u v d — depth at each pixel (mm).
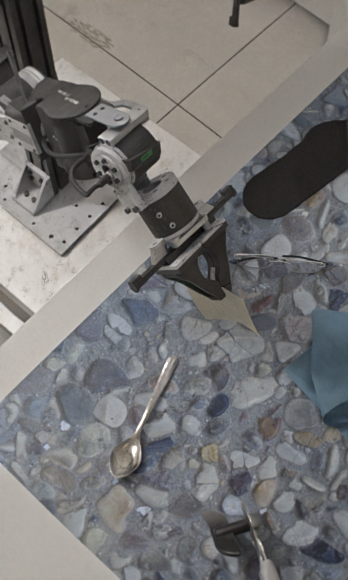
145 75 2500
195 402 1315
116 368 1337
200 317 1367
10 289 1728
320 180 1454
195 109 2451
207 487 1265
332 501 1253
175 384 1326
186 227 1026
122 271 1399
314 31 2557
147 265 1402
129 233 1425
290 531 1238
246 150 1482
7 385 1330
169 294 1382
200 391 1321
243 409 1309
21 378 1334
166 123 2435
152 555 1228
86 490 1266
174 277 1042
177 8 2597
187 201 1029
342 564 1217
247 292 1382
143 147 993
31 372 1336
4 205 1789
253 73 2498
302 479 1267
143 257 1408
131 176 993
